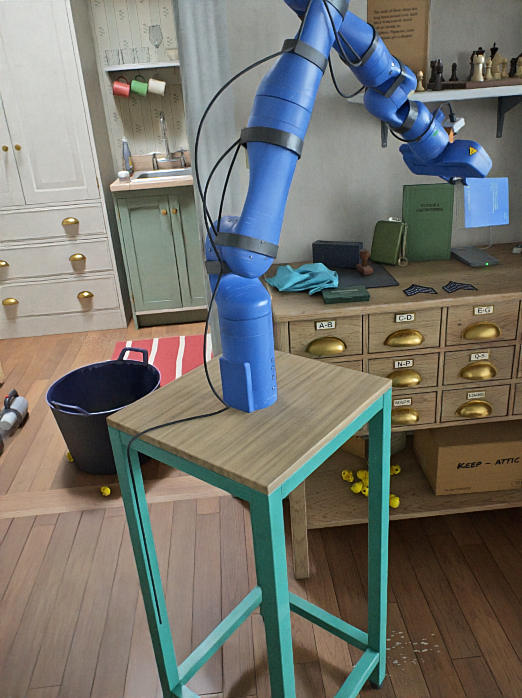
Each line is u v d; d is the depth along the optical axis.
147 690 1.480
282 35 1.581
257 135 0.889
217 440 0.962
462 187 1.333
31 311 3.705
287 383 1.126
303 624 1.625
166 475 2.302
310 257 1.835
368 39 1.004
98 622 1.682
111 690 1.487
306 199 1.762
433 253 1.710
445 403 1.559
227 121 1.640
